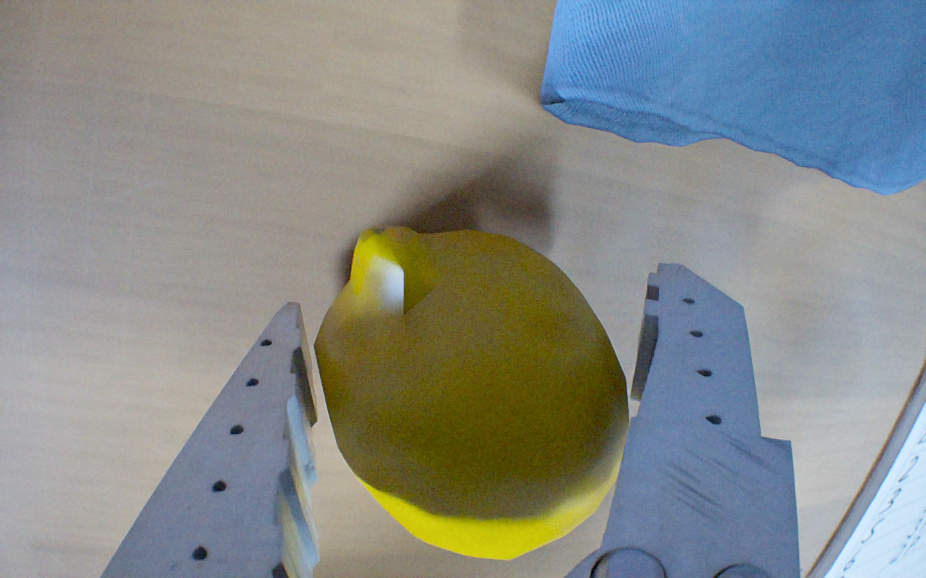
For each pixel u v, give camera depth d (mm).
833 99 128
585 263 131
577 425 85
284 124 100
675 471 57
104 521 121
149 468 119
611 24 93
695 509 53
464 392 78
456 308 82
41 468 111
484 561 163
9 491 110
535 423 81
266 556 60
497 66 107
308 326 117
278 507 68
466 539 90
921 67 135
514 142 114
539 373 81
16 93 82
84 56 84
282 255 110
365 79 101
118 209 97
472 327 81
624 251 132
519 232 123
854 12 118
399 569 154
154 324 107
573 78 96
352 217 111
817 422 189
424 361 79
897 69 132
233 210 103
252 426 79
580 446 86
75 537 121
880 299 173
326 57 97
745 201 138
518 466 81
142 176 96
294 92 98
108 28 84
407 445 81
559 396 82
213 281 107
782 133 129
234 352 115
